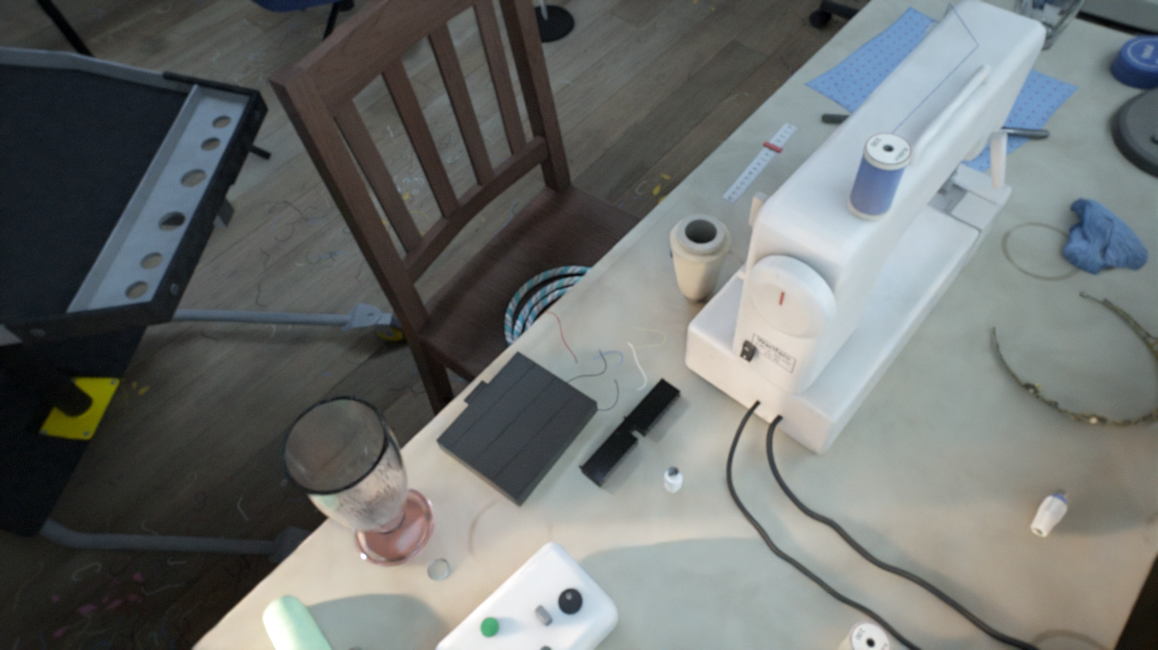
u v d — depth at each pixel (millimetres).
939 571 714
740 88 2239
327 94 958
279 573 741
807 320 586
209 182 1051
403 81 1064
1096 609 692
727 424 806
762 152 1024
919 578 705
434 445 808
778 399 748
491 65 1185
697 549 734
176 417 1715
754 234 613
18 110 1189
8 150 1141
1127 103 1020
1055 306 869
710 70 2290
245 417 1707
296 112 928
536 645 651
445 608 715
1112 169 979
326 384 1744
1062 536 727
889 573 715
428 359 1332
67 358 1657
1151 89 1032
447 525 759
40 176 1110
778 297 591
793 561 719
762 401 772
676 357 854
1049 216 942
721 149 1033
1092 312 863
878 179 549
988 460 771
